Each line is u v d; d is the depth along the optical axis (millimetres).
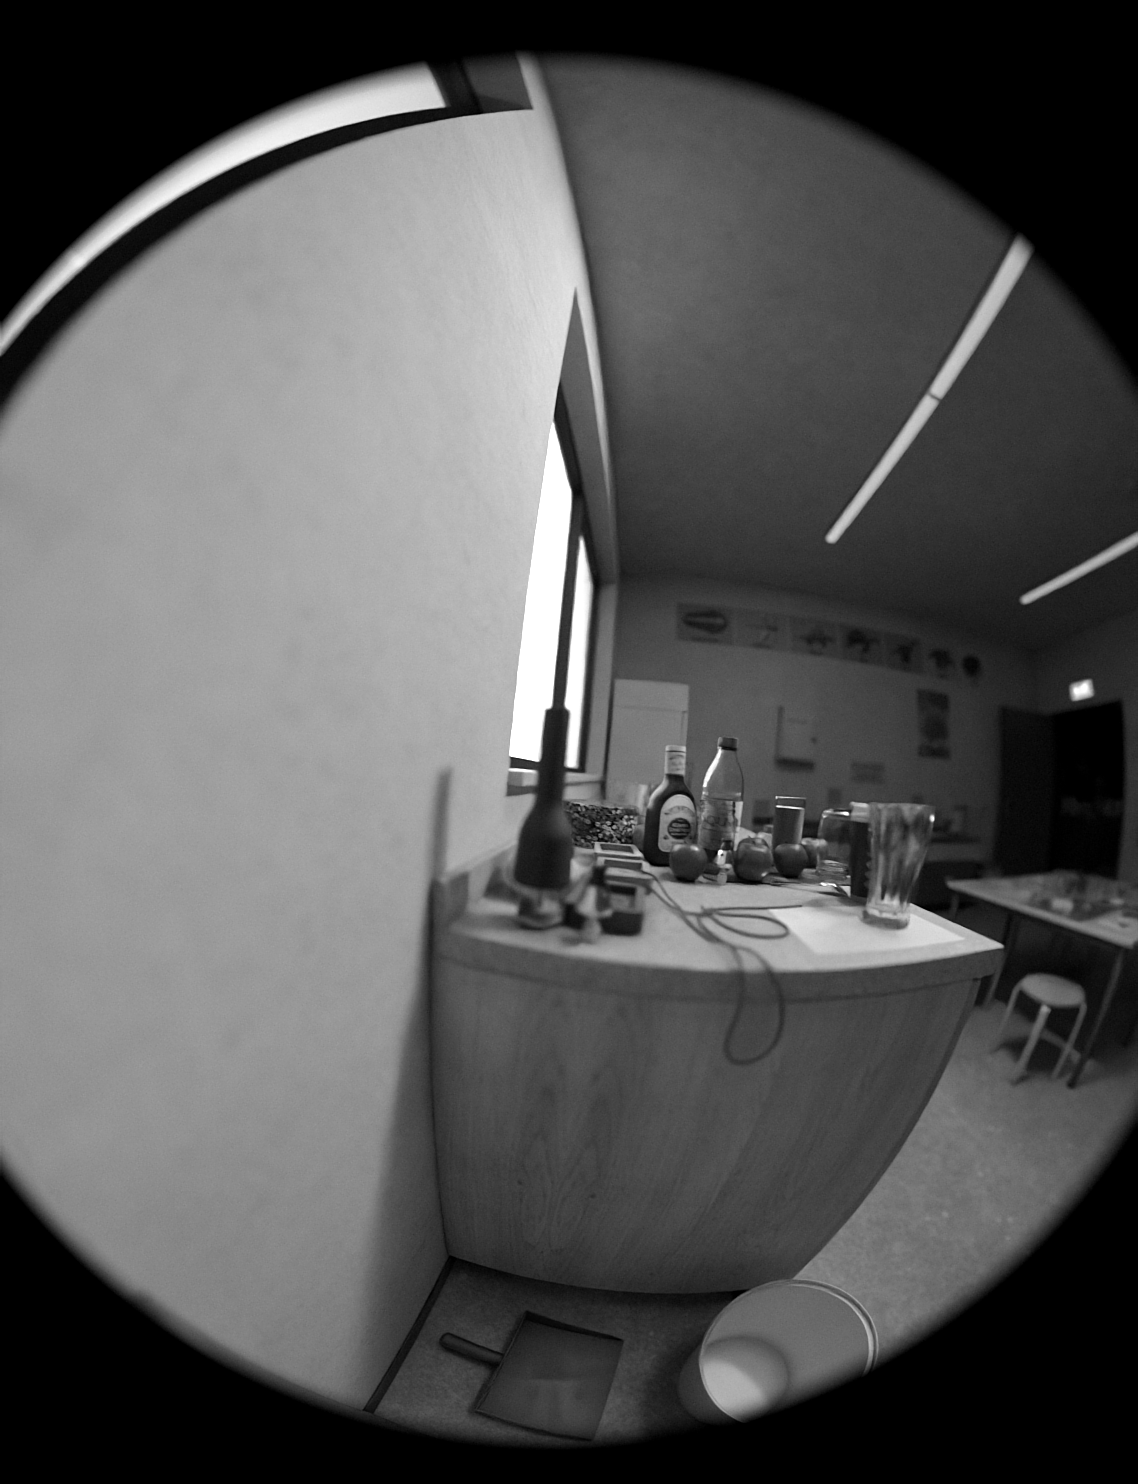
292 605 174
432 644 334
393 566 259
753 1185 256
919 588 2468
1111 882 630
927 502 1524
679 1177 279
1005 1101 378
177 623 110
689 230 558
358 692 242
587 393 1148
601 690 2789
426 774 346
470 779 448
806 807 3046
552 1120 316
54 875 59
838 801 2982
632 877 529
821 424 1351
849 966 275
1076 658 1725
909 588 2534
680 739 2646
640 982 315
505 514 465
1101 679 1386
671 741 2658
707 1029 297
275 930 172
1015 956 1193
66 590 59
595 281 871
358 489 203
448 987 350
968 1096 499
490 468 395
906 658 2890
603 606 2830
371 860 267
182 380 69
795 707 2995
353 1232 157
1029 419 537
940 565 2044
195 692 125
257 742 163
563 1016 325
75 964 60
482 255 230
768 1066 279
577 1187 300
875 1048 253
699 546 2886
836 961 290
